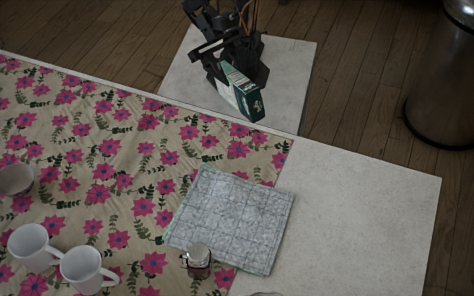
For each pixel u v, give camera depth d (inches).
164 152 56.48
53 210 51.48
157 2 124.03
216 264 47.92
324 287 46.63
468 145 94.84
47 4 122.90
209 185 53.22
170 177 54.31
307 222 51.02
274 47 73.92
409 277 47.37
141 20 119.37
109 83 63.46
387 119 100.16
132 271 47.35
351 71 108.99
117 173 54.55
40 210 51.46
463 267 80.05
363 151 94.87
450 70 83.88
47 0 123.94
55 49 112.30
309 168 55.37
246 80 48.04
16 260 47.90
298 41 74.87
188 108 60.89
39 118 59.49
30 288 46.16
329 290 46.45
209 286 46.51
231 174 53.74
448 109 88.84
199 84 68.75
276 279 47.07
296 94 67.78
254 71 67.65
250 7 123.23
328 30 117.91
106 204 52.02
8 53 66.83
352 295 46.18
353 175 54.84
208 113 60.41
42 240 47.43
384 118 100.32
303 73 70.44
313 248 49.17
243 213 51.09
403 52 113.24
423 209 52.19
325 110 101.50
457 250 81.95
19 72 64.48
